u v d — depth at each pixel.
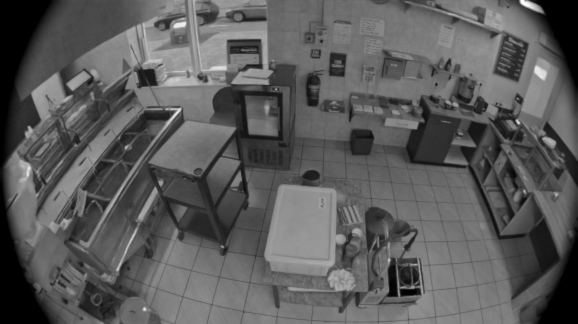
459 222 2.710
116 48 3.128
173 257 2.378
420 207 2.918
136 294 1.996
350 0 2.546
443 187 3.162
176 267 2.295
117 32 1.445
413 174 3.354
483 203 2.914
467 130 3.408
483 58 2.636
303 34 2.912
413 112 3.020
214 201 2.114
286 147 3.071
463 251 2.398
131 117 2.671
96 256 1.461
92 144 2.153
